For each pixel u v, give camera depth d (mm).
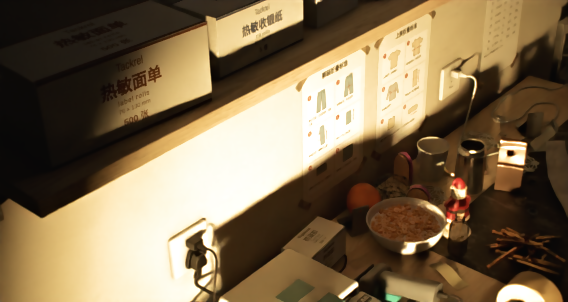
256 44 1167
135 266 1391
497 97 2343
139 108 994
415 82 1942
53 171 932
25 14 1075
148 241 1397
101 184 944
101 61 930
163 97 1015
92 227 1286
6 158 960
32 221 1191
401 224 1709
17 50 956
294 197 1699
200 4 1133
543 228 1765
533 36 2405
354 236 1756
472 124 2174
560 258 1642
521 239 1652
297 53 1206
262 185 1600
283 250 1604
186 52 1017
